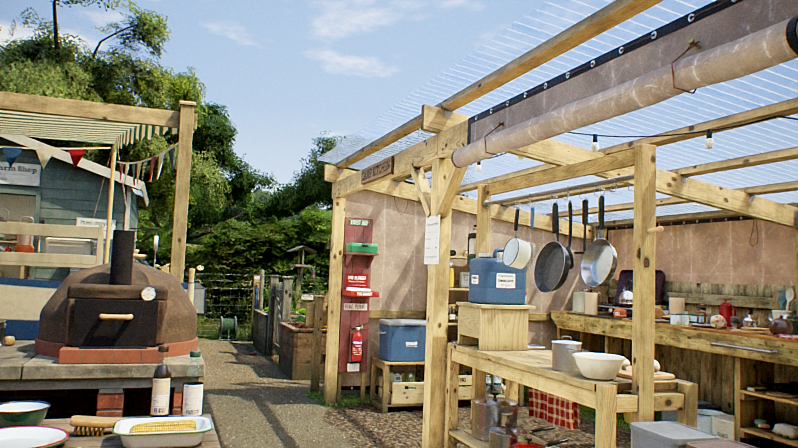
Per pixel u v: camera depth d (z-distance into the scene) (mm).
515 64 3012
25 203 9991
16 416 1717
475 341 3635
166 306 2868
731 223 5524
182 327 3045
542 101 2738
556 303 6877
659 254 6300
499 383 6238
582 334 6755
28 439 1640
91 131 5042
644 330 2467
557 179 3088
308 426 5101
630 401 2432
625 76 2243
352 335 5952
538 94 2772
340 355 5961
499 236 6698
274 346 8892
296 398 6185
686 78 1863
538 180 3246
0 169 7749
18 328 3439
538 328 6788
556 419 3456
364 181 5097
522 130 2697
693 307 5814
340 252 6019
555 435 5131
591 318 6108
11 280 3445
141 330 2805
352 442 4677
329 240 6650
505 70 3100
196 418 1780
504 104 3039
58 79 13491
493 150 2978
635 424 2361
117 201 8180
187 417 1780
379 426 5195
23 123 4664
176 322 3007
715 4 1883
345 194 5783
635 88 2050
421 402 5818
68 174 8011
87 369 2659
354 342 5874
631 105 2099
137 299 2823
